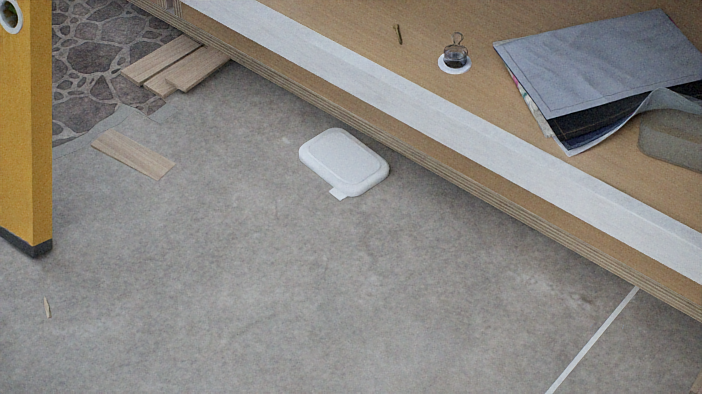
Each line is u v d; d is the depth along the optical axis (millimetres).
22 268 1307
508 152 1178
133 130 1473
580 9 1347
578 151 1171
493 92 1239
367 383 1199
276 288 1289
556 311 1269
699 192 1135
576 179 1142
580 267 1315
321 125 1483
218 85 1537
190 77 1523
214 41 1561
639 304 1277
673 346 1237
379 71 1258
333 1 1354
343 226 1357
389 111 1270
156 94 1519
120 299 1276
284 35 1318
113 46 1592
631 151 1176
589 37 1283
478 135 1194
